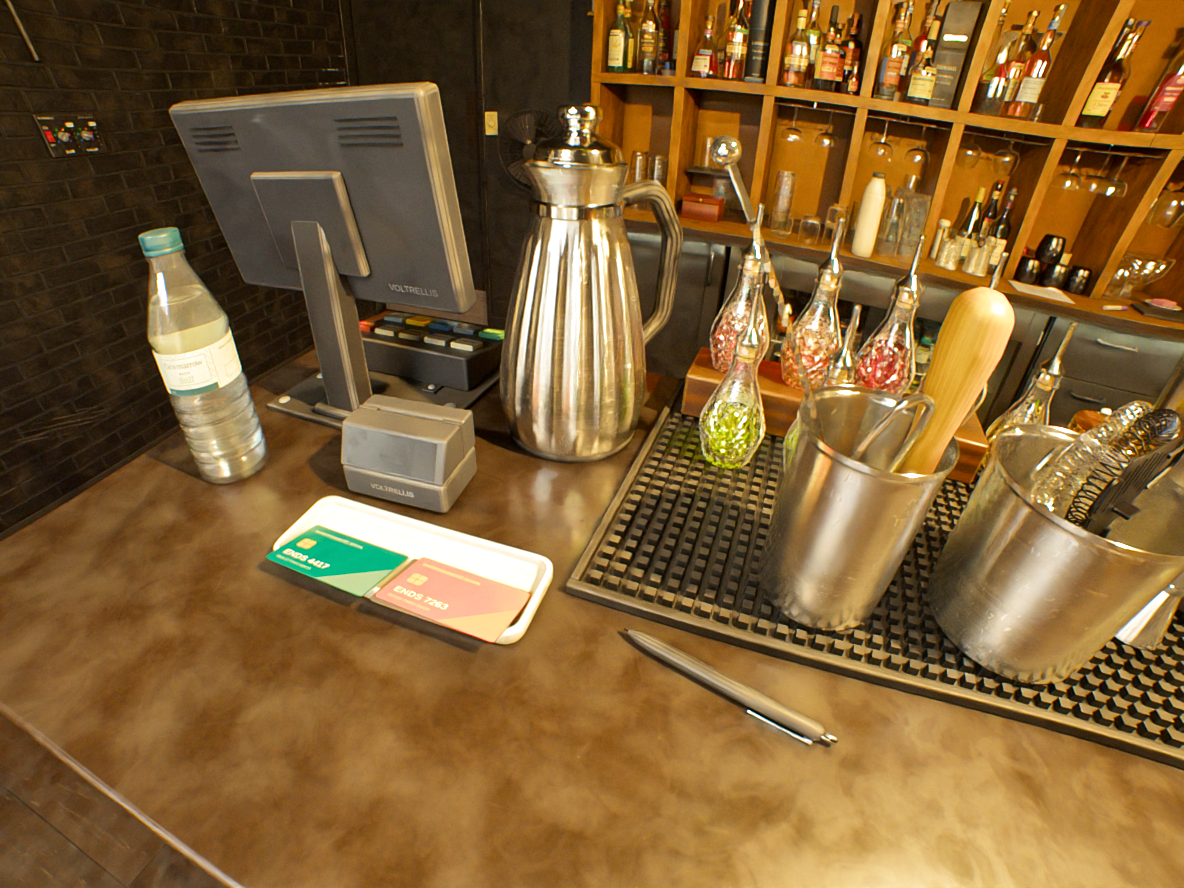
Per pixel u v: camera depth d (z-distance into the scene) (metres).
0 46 1.465
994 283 0.396
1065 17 1.593
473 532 0.413
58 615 0.321
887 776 0.263
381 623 0.341
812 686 0.312
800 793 0.259
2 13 1.452
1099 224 1.755
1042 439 0.323
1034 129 1.560
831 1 1.815
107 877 0.987
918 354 2.116
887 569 0.302
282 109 0.353
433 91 0.324
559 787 0.262
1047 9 1.599
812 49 1.790
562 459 0.483
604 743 0.283
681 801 0.257
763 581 0.357
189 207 2.158
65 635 0.309
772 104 1.846
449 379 0.568
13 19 1.475
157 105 1.897
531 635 0.340
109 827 1.061
